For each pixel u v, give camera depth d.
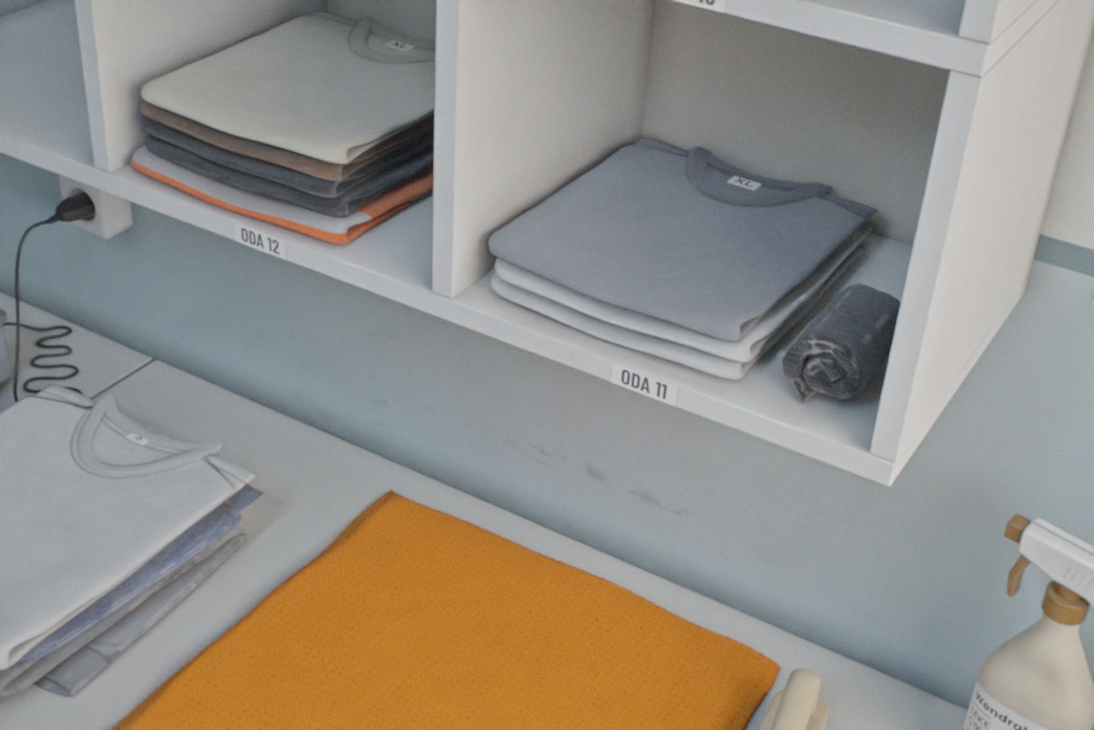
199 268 1.674
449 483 1.612
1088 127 1.080
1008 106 0.880
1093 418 1.179
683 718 1.314
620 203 1.131
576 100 1.144
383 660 1.356
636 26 1.193
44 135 1.269
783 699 1.241
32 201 1.782
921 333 0.886
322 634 1.380
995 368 1.205
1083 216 1.111
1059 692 1.161
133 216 1.695
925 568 1.329
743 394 0.992
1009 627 1.309
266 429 1.659
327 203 1.130
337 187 1.136
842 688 1.369
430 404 1.573
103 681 1.330
